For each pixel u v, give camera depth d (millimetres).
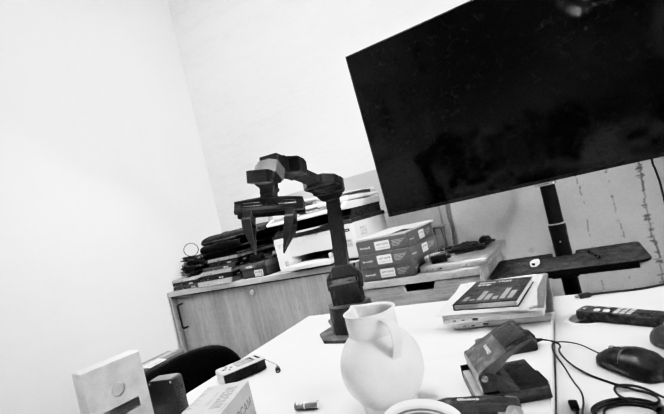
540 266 1435
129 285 2137
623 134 1331
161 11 2713
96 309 1972
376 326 681
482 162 1545
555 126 1414
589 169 1391
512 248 1866
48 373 1751
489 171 1539
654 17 1244
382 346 672
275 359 1125
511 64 1441
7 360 1643
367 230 1840
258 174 824
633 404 586
